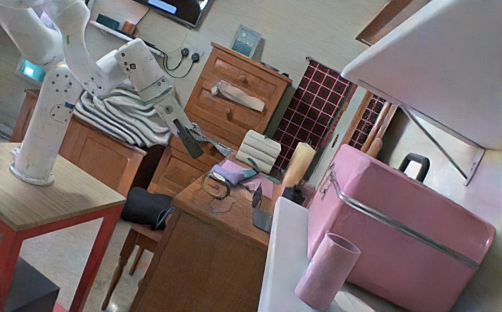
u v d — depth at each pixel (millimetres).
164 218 1455
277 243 486
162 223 1445
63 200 976
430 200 430
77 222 991
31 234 828
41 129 949
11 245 777
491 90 314
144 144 2340
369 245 444
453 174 714
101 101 2331
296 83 2667
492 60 249
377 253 443
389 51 375
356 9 2565
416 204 432
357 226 443
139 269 2029
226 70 2254
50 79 919
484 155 629
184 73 2724
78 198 1030
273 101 2253
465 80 330
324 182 571
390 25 1383
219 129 2300
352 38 2594
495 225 512
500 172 558
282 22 2621
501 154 577
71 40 837
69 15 838
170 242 952
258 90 2254
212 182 1197
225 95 2254
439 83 391
